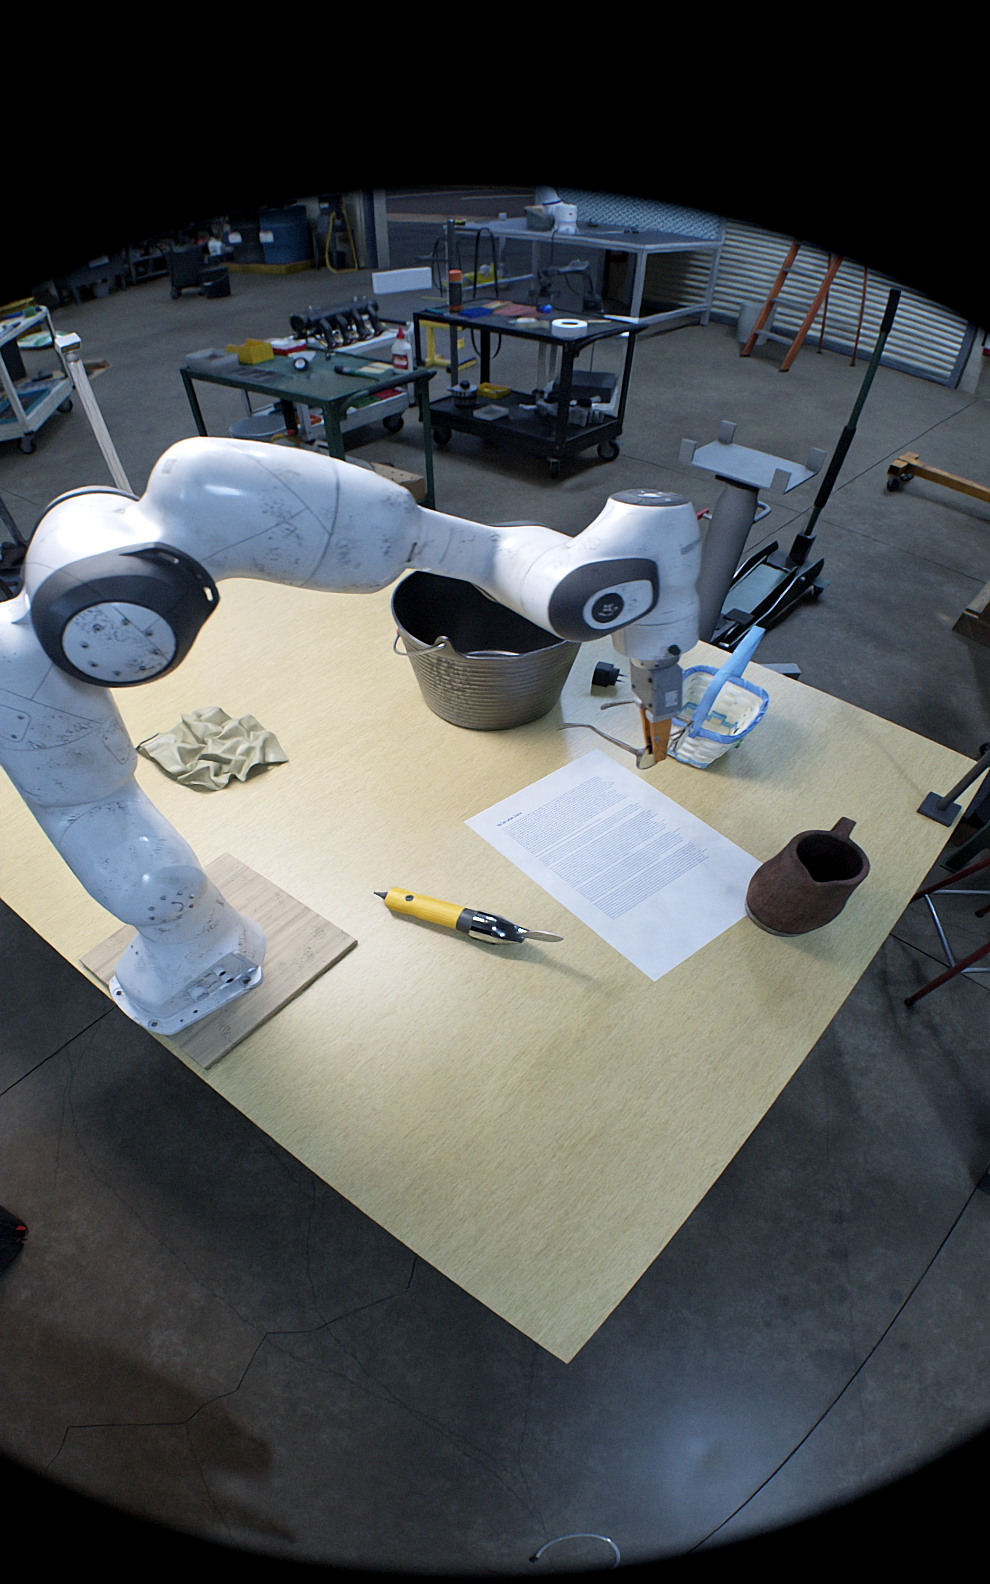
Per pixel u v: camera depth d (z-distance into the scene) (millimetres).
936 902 2047
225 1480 1242
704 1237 1538
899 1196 1574
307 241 6936
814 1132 1670
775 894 945
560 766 1223
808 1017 953
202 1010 943
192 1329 1428
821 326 5085
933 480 3461
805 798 1178
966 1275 1459
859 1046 1795
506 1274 775
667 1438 1297
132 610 416
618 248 4340
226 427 4082
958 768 1220
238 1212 1577
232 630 1455
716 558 1939
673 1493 1226
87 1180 1612
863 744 1252
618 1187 830
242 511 435
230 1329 1430
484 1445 1298
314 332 3367
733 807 1167
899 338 4767
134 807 689
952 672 2664
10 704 492
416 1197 826
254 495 432
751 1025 948
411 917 1050
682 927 1036
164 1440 1287
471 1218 812
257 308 5995
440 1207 819
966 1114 1681
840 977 987
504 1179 838
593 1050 930
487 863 1105
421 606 1242
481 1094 898
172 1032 928
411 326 3452
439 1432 1314
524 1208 818
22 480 3777
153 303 6541
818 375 4754
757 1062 918
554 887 1078
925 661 2700
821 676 2634
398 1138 867
